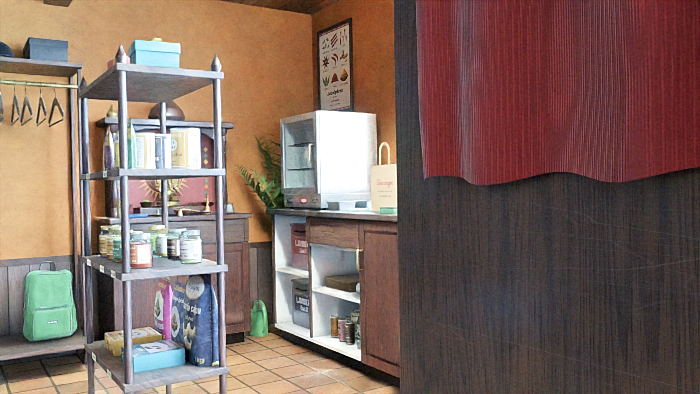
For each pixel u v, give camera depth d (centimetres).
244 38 444.3
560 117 62.8
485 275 73.1
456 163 74.1
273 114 456.9
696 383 52.7
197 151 197.6
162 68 183.0
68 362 363.9
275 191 418.6
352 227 327.2
